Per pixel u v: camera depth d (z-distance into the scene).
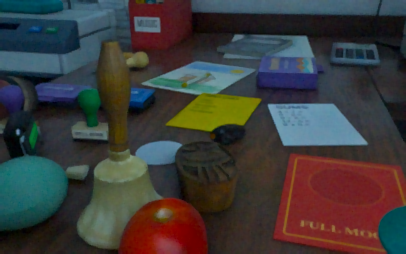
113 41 0.295
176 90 0.702
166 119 0.578
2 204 0.314
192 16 1.248
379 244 0.322
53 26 1.014
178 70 0.826
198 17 1.246
